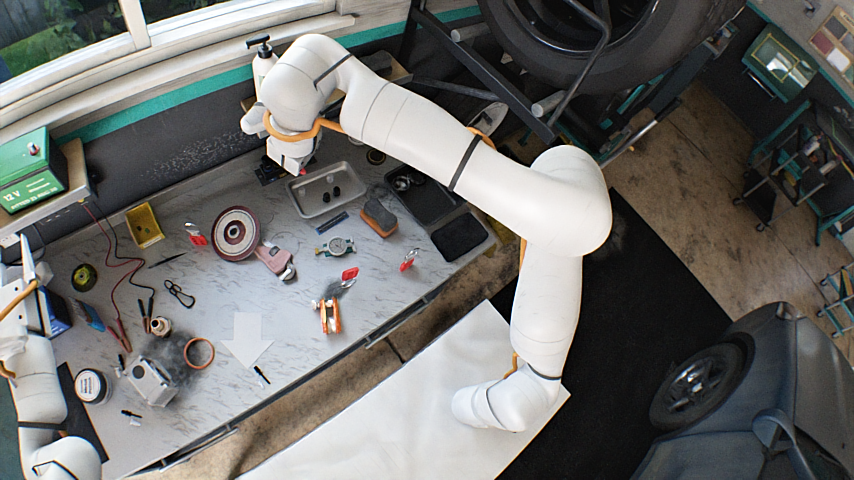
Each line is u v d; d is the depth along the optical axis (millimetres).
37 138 487
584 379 1713
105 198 777
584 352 1808
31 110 524
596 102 2014
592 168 367
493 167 344
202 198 965
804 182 3372
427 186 1171
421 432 733
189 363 699
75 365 603
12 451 405
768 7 3104
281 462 625
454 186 365
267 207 1003
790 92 3130
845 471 603
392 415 744
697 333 2000
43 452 226
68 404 542
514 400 533
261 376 740
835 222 2818
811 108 2778
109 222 816
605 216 330
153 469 817
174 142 833
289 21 856
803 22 2844
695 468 953
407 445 708
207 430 632
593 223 332
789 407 869
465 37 969
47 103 545
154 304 760
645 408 1651
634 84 742
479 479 685
